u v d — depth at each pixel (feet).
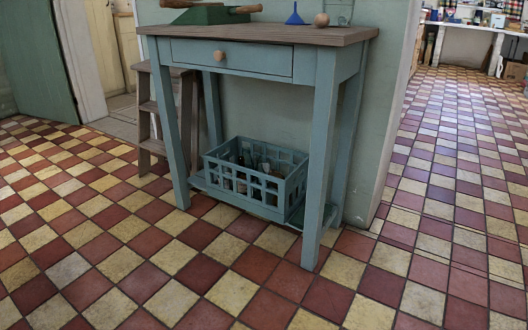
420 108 9.302
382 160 3.679
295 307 3.163
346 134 3.554
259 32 2.509
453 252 3.820
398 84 3.198
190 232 4.226
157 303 3.175
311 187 3.023
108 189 5.200
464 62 16.447
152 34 3.242
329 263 3.721
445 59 16.970
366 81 3.366
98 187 5.234
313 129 2.719
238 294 3.312
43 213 4.516
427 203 4.821
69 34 6.978
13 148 6.709
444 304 3.121
